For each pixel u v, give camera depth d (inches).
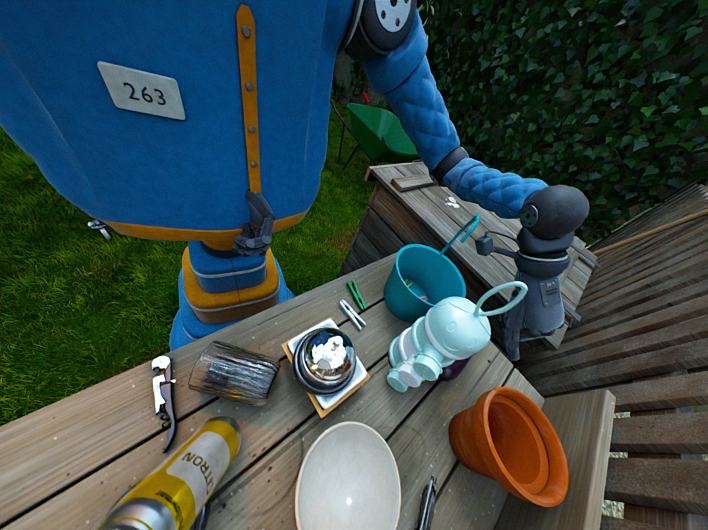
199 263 21.98
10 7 7.18
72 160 11.02
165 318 42.14
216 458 8.90
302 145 14.86
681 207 51.15
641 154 63.56
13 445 9.48
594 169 73.66
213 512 10.09
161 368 12.11
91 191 12.18
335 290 19.31
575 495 11.51
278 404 13.21
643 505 13.68
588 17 64.47
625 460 15.71
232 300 25.37
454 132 18.26
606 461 12.46
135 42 8.65
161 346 39.39
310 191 18.55
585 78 65.98
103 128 10.28
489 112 89.35
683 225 42.19
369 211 38.50
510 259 30.84
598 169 68.95
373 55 13.64
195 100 10.55
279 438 12.32
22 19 7.42
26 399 31.03
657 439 15.48
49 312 37.36
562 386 26.92
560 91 68.48
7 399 29.95
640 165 65.12
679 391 17.20
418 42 13.41
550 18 69.57
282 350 15.08
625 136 62.11
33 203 46.44
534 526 11.58
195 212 14.37
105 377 34.82
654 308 27.60
